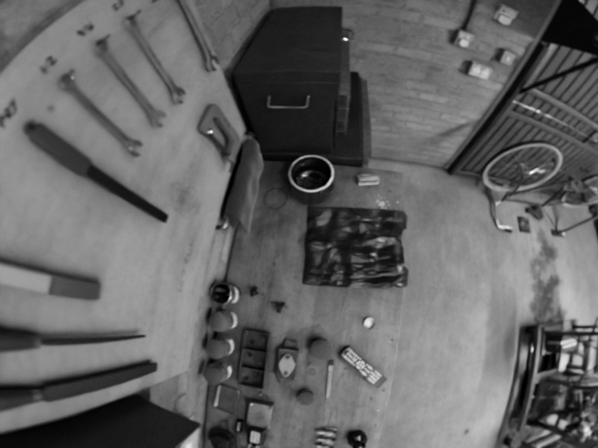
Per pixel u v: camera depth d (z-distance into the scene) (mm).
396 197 856
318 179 901
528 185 1251
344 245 805
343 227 828
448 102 1181
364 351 677
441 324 1423
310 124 740
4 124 98
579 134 845
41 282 152
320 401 628
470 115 1212
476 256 1559
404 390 1285
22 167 132
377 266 762
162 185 397
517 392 1065
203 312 662
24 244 144
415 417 1186
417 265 1603
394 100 1298
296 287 778
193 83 422
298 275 792
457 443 1014
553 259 1410
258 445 535
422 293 1526
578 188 978
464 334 1364
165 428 257
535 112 923
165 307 428
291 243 834
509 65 728
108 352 261
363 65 1097
